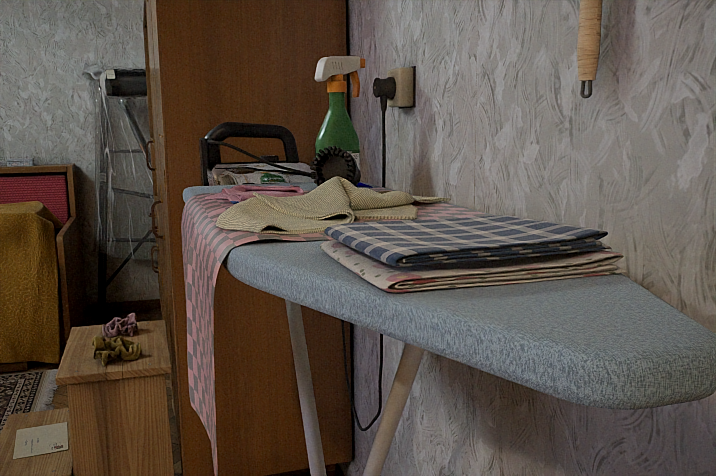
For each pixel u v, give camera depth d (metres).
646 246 0.650
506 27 0.868
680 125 0.600
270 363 1.554
